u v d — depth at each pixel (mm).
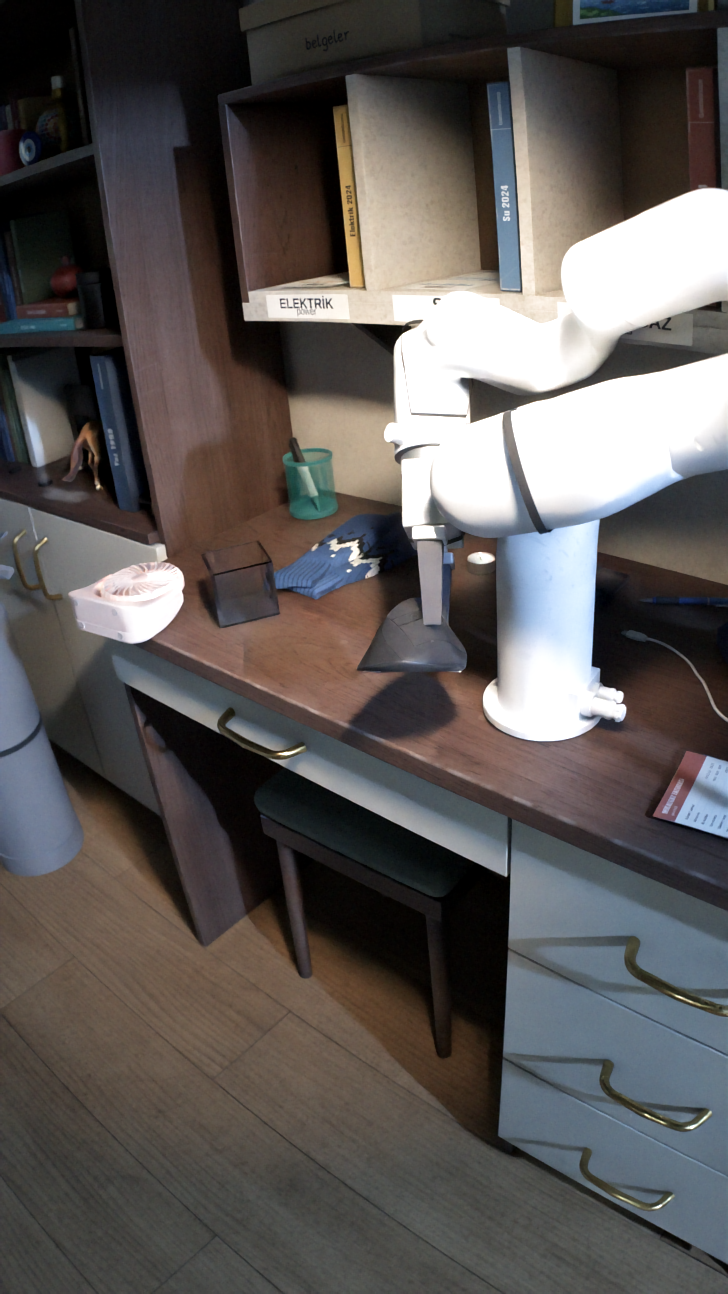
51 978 1527
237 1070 1334
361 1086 1291
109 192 1084
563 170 821
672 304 583
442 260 1052
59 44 1378
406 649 736
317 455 1409
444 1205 1089
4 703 1599
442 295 915
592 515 596
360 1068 1322
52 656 1859
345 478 1493
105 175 1069
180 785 1421
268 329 1389
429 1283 982
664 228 544
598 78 827
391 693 918
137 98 1059
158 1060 1357
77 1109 1268
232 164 1024
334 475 1508
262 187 1072
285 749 976
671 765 765
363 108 869
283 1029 1404
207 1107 1270
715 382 549
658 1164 887
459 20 822
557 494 599
